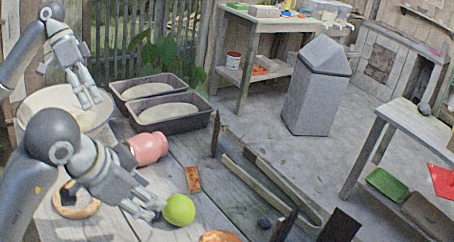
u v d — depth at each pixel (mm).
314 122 2556
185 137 911
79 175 357
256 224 671
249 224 668
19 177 295
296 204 745
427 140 1439
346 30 3405
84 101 643
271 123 2724
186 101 1012
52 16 594
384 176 2010
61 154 313
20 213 305
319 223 678
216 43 2744
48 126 301
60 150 310
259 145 2405
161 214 650
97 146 386
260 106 2963
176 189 725
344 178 2205
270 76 2828
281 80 3618
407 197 1839
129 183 413
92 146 368
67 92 870
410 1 3539
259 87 3336
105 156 388
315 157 2385
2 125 1964
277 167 2204
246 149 864
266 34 3147
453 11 2998
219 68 2786
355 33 4325
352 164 2378
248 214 694
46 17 588
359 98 3602
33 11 1292
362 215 1882
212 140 885
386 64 3521
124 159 416
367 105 3466
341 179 2190
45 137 297
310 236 659
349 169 2313
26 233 1309
